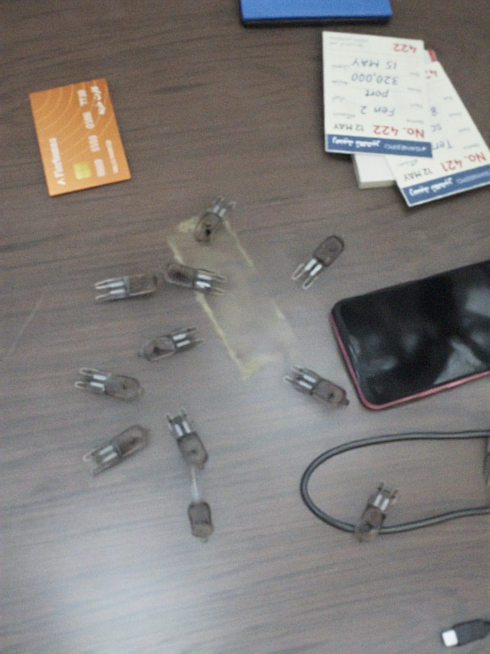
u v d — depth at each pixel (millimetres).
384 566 502
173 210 583
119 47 633
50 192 579
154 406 531
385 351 543
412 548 507
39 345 541
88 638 476
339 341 550
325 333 556
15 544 494
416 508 516
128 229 576
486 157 603
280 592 493
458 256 583
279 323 557
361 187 596
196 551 499
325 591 495
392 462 526
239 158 602
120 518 504
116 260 567
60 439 520
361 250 580
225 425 529
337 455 526
